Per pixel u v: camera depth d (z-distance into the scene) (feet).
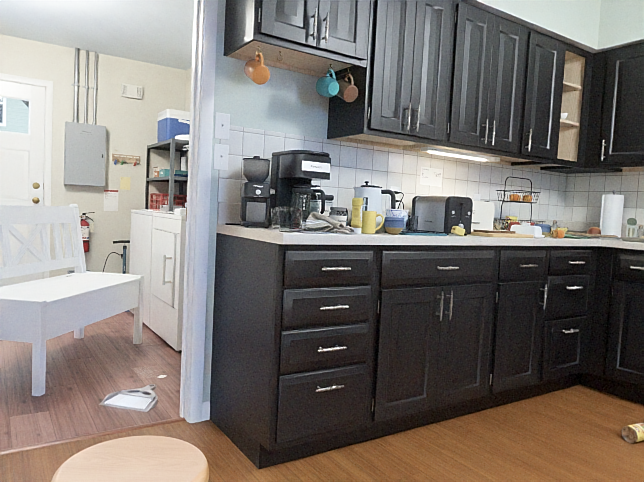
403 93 8.018
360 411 6.802
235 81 7.602
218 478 6.104
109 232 17.134
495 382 8.331
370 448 7.086
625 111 10.323
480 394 8.144
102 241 17.035
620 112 10.405
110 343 11.544
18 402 8.009
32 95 15.590
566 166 11.299
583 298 9.593
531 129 9.704
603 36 10.594
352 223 6.682
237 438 6.904
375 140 8.951
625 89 10.326
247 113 7.749
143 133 17.481
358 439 7.221
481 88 9.005
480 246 7.955
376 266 6.827
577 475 6.620
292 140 8.202
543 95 10.002
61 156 16.160
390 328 6.972
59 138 16.088
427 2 8.142
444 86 8.496
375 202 8.031
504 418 8.395
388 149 9.314
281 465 6.492
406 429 7.731
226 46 7.364
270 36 6.761
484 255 7.939
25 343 11.191
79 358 10.355
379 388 6.945
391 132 8.033
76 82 16.061
